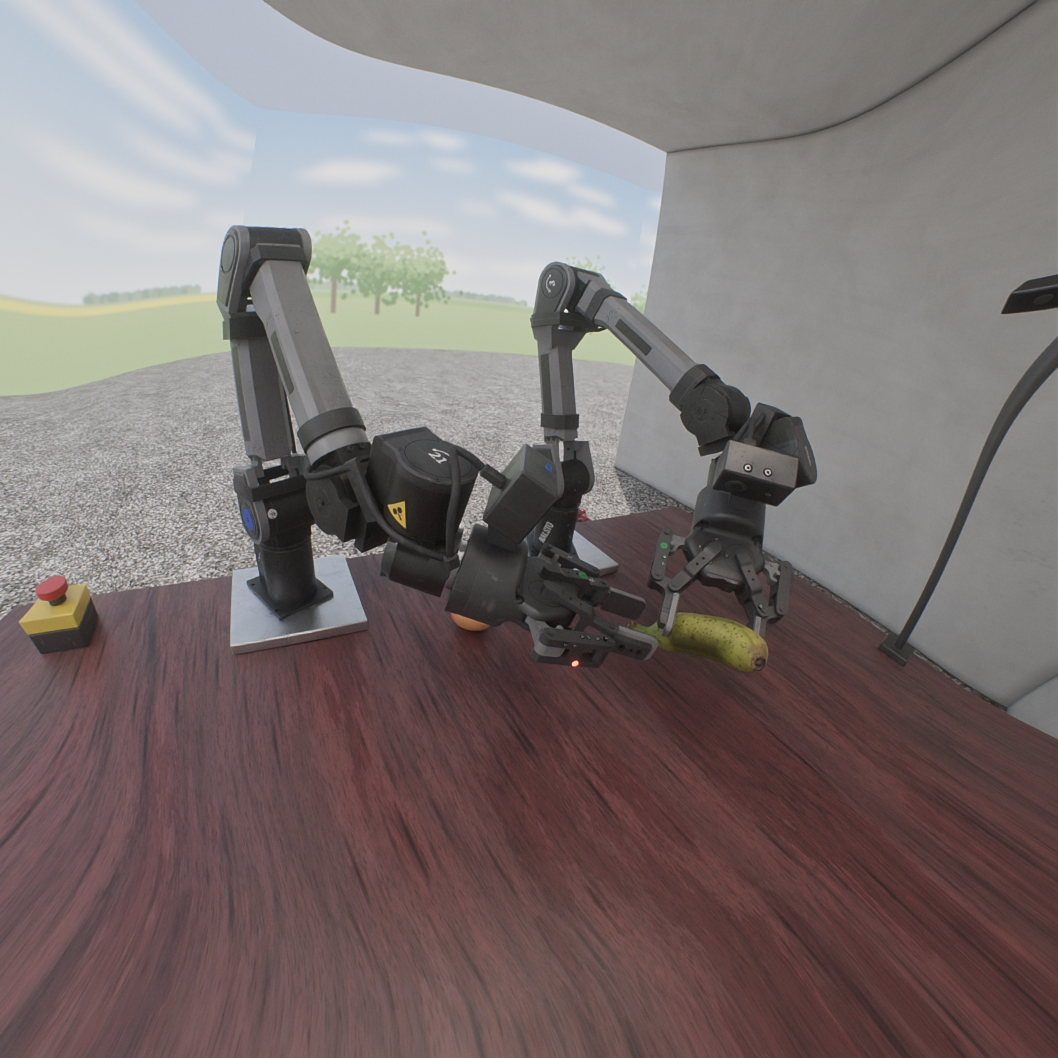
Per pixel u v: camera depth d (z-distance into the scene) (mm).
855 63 1260
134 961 181
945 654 1516
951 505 1487
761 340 2338
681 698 470
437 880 268
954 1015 205
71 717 295
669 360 473
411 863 278
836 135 1537
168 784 277
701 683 494
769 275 2186
